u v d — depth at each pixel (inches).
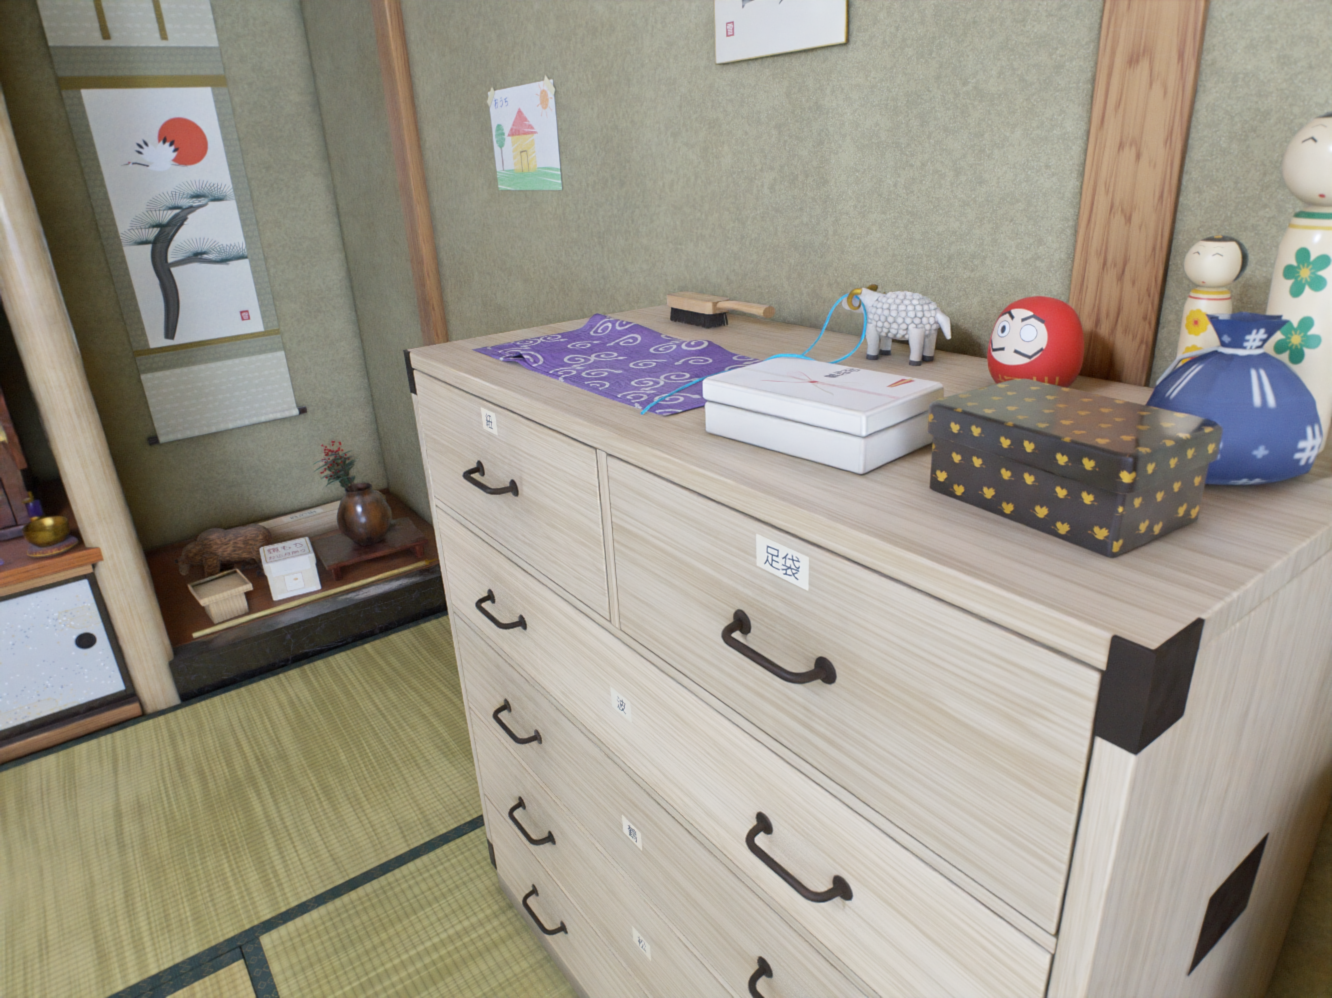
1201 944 25.92
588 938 49.17
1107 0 31.39
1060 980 20.82
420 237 89.17
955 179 38.98
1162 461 19.81
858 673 23.94
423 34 79.35
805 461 27.72
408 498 121.93
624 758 38.34
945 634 20.94
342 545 105.74
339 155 107.18
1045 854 20.18
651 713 34.98
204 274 106.40
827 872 27.76
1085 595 18.84
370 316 114.05
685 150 53.67
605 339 47.18
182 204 102.91
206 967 58.03
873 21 40.21
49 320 72.40
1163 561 20.11
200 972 57.68
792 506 24.41
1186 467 20.49
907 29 38.88
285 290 112.84
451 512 48.80
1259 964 33.15
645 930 41.79
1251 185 29.63
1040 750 19.51
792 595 25.42
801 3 42.89
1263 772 24.49
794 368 30.77
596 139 61.20
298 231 111.74
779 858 29.93
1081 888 19.57
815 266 47.40
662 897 39.05
